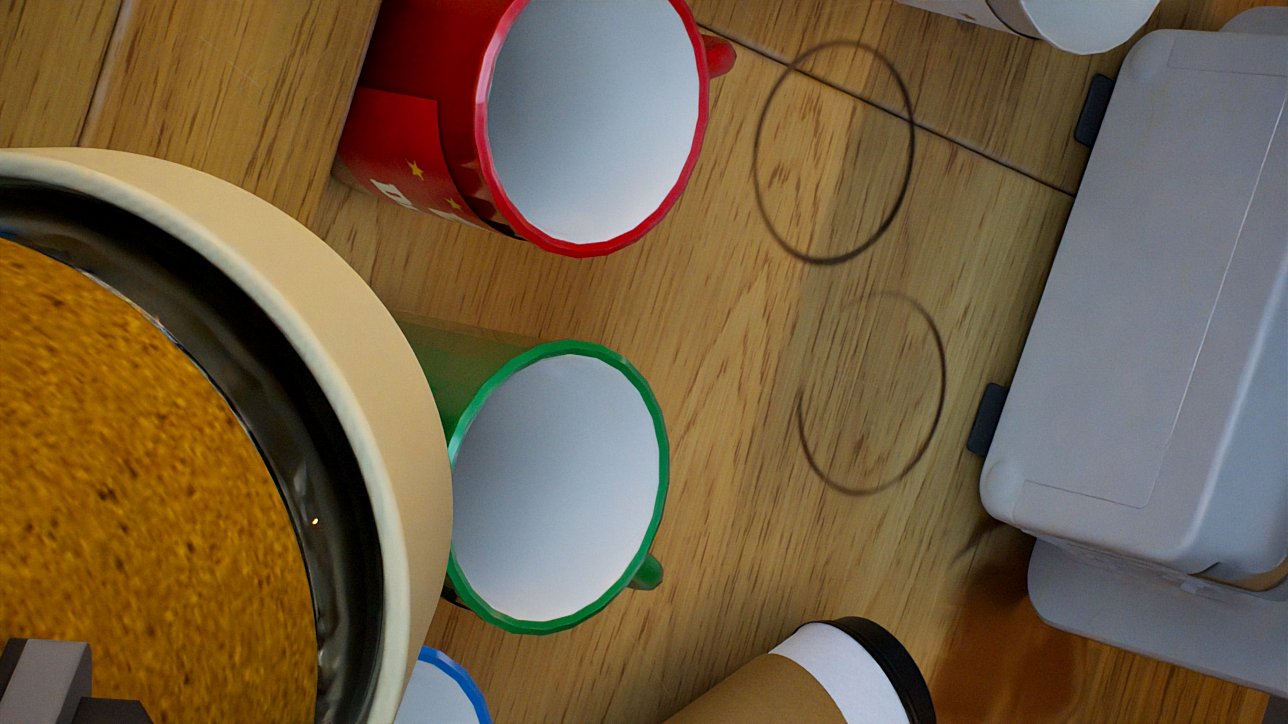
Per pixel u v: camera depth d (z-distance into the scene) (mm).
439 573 359
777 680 979
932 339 1054
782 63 989
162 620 293
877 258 1029
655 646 993
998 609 1100
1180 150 1043
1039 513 1040
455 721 834
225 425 313
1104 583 1071
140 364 309
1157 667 1167
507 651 952
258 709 308
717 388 992
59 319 306
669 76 846
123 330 311
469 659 943
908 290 1042
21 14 748
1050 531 1035
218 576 303
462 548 887
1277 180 1002
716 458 997
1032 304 1085
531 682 961
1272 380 991
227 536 306
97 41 763
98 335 308
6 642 274
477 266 918
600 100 868
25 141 755
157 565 294
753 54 977
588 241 826
